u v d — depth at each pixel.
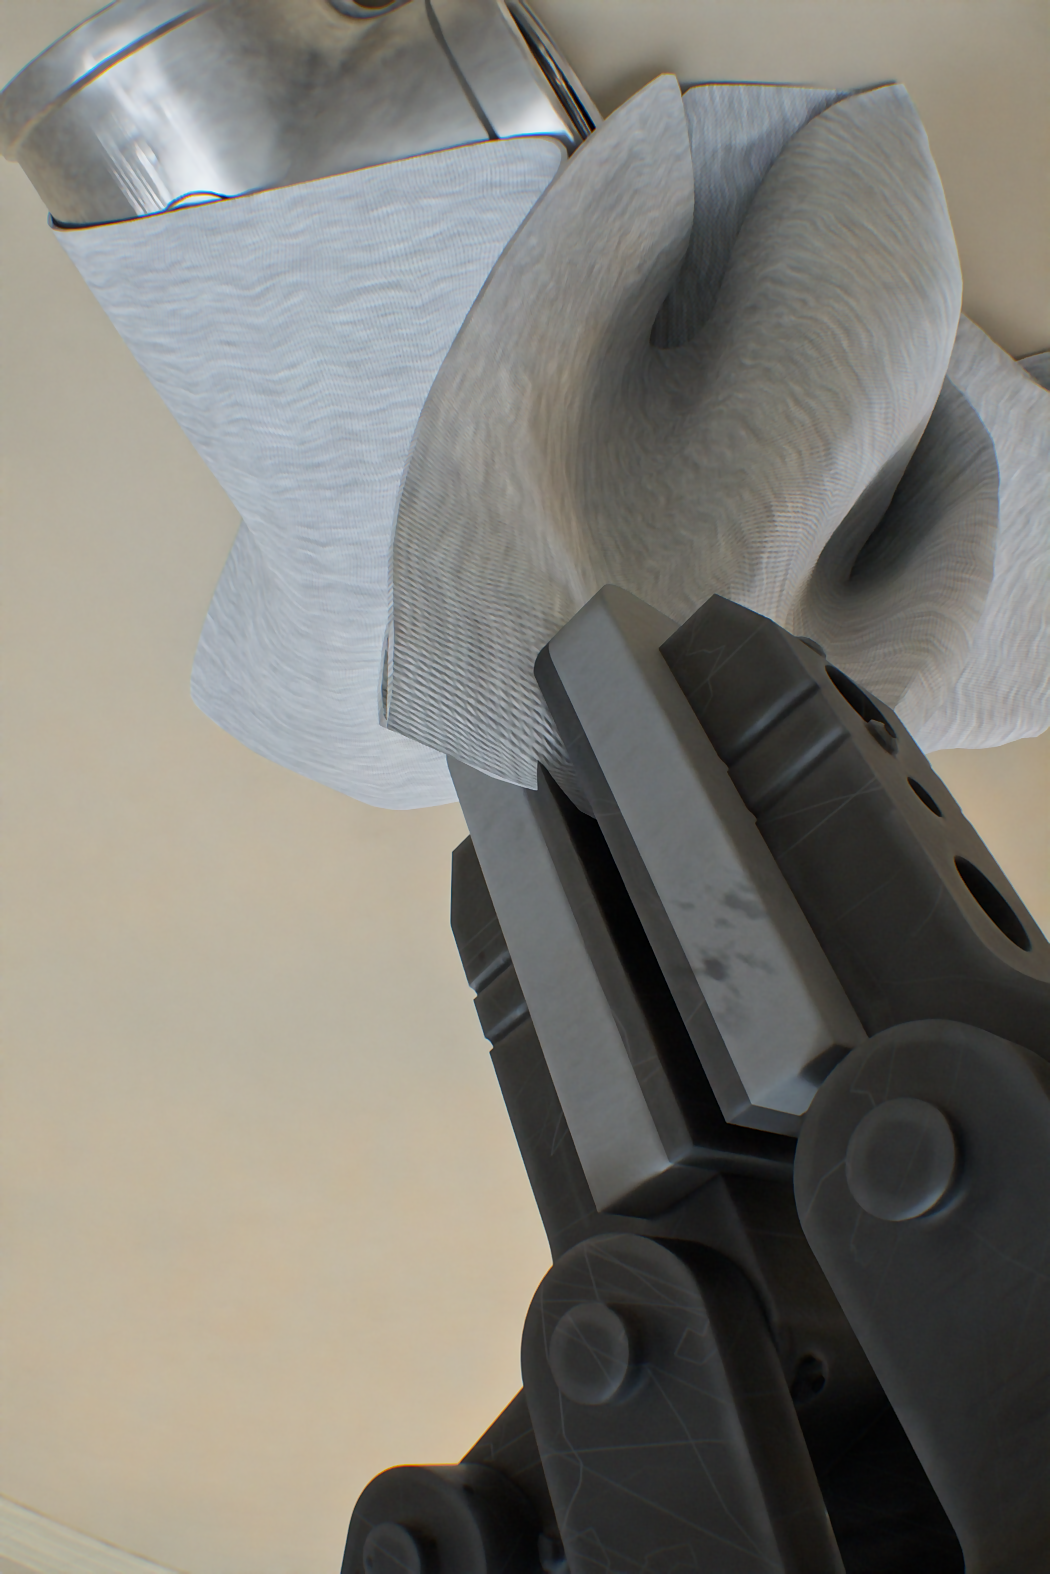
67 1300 0.426
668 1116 0.058
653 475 0.130
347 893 0.281
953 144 0.171
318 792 0.264
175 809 0.271
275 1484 0.522
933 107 0.167
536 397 0.103
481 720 0.073
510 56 0.126
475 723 0.073
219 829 0.273
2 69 0.172
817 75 0.167
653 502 0.122
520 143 0.130
